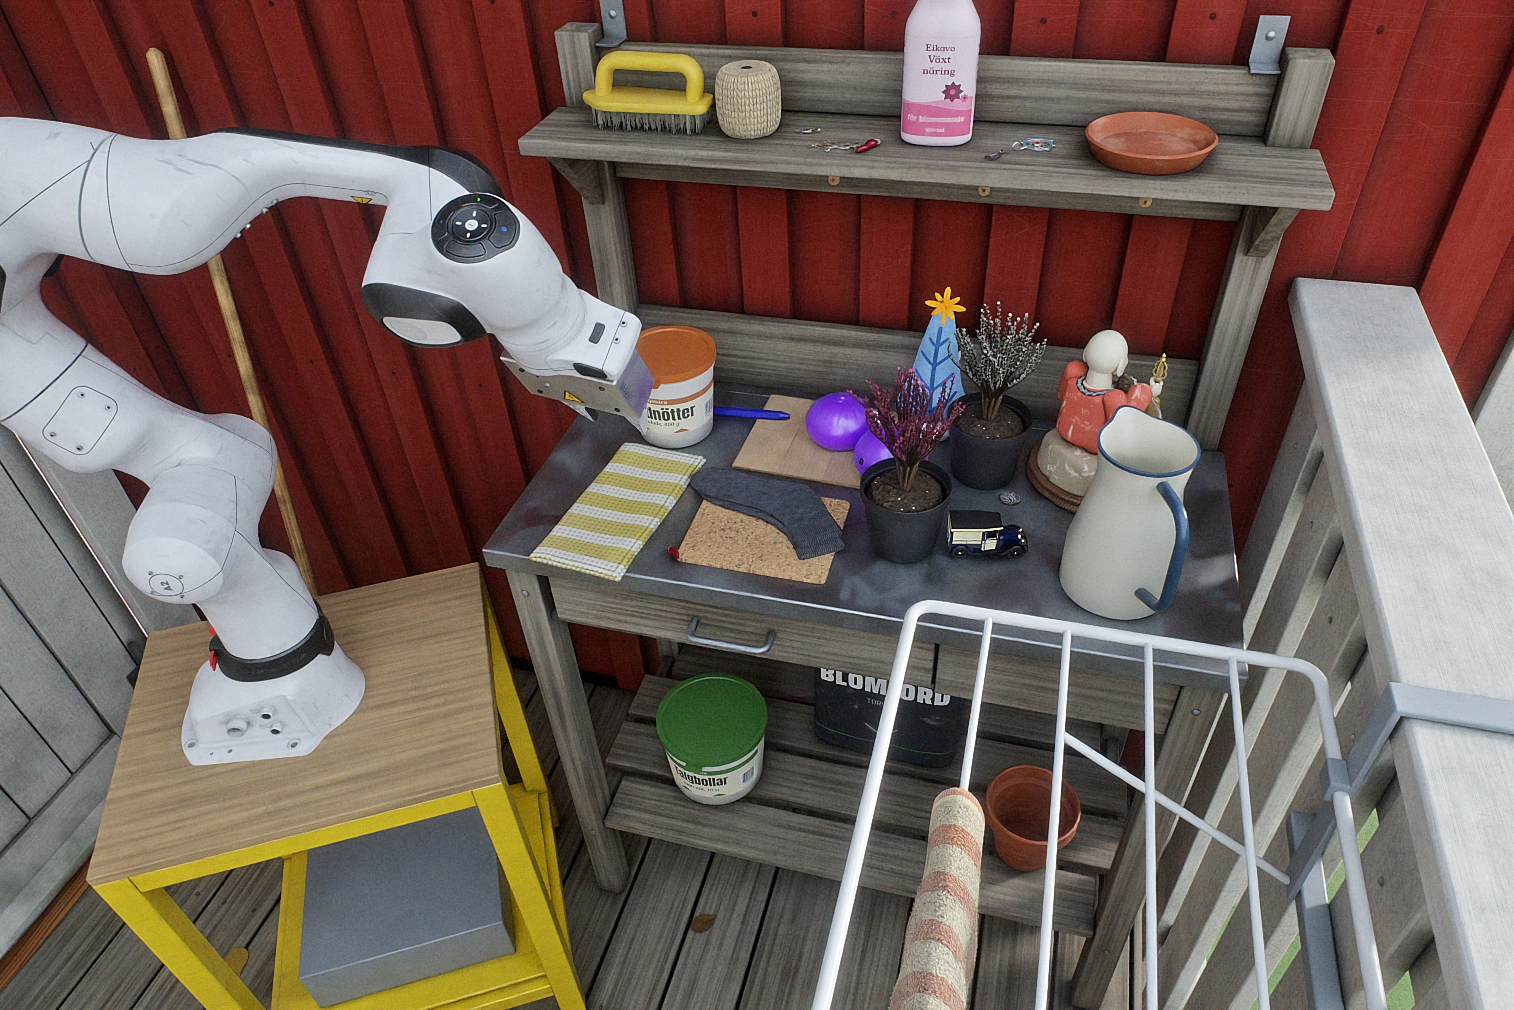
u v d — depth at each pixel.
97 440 0.973
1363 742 0.761
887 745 0.834
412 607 1.431
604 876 1.781
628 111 1.177
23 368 0.923
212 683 1.217
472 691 1.308
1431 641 0.765
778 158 1.122
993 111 1.165
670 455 1.371
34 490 1.682
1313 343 1.096
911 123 1.113
